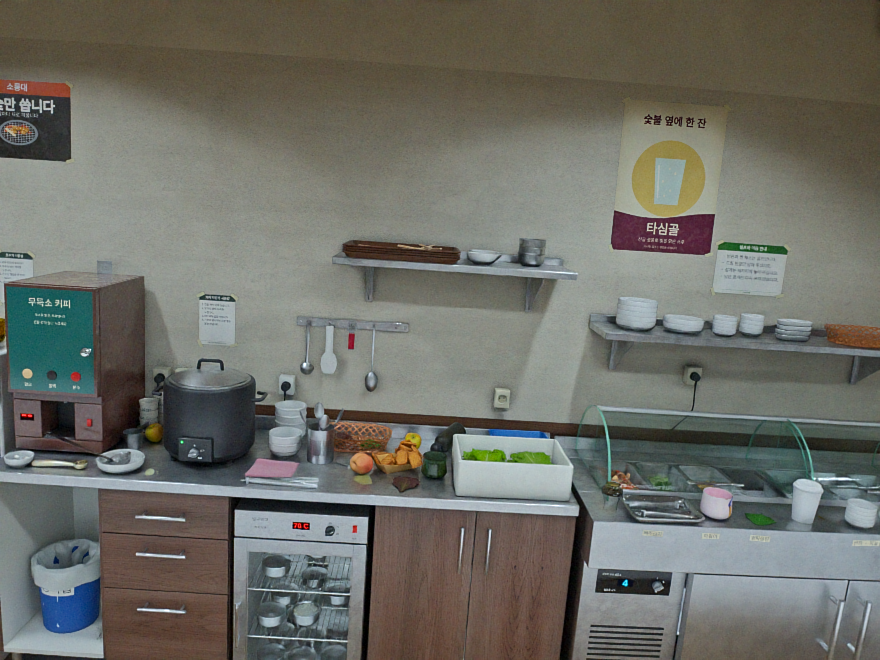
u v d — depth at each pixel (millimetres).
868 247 2795
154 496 2299
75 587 2493
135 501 2301
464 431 2790
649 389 2884
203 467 2413
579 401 2887
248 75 2622
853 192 2753
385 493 2310
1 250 2721
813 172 2735
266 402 2858
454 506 2302
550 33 2618
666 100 2672
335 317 2800
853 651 2278
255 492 2278
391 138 2676
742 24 2626
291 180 2697
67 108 2628
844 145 2718
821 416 2923
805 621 2296
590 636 2339
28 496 2528
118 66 2605
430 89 2646
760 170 2729
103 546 2328
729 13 2618
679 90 2666
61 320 2311
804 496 2276
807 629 2301
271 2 2576
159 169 2678
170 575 2353
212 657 2414
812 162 2727
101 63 2601
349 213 2725
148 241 2728
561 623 2418
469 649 2429
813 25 2632
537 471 2319
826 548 2246
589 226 2755
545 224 2750
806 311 2838
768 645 2309
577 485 2494
